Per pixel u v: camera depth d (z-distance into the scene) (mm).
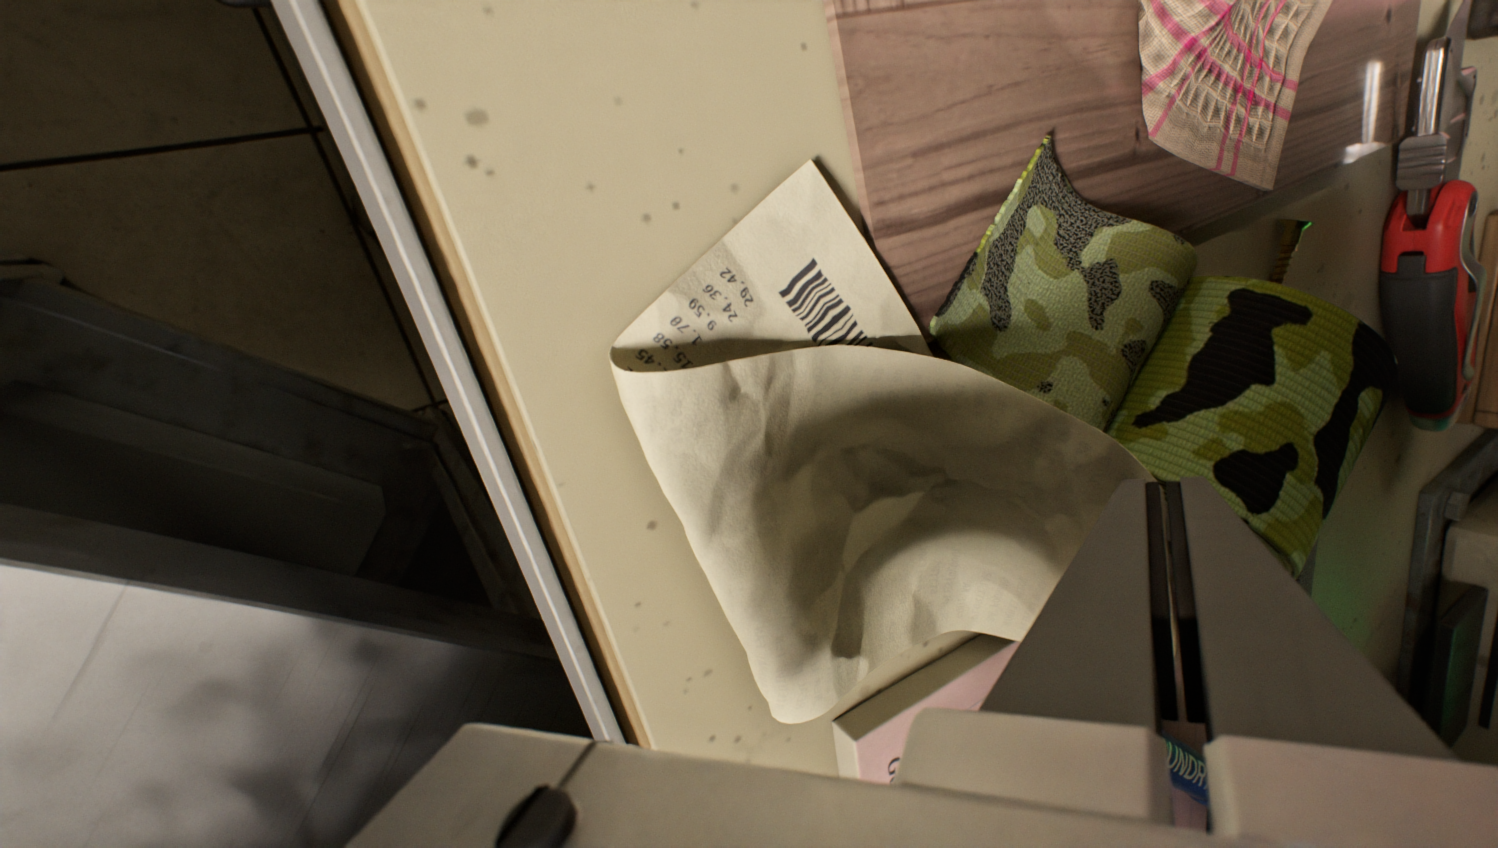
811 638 137
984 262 148
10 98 675
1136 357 151
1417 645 378
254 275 789
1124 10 159
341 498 667
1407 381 289
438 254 101
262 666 262
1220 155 187
